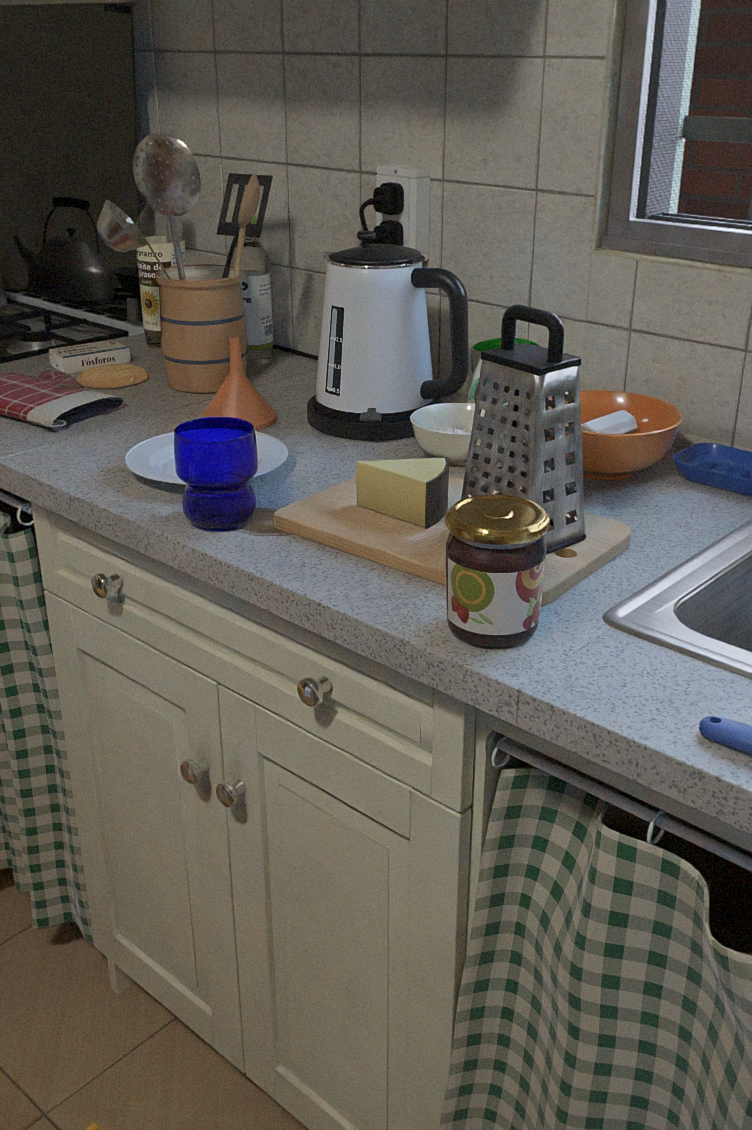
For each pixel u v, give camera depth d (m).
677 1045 0.994
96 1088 1.591
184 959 1.507
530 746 0.960
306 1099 1.393
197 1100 1.572
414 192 1.518
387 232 1.533
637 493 1.262
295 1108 1.421
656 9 1.318
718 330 1.318
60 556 1.396
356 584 1.054
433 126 1.500
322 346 1.437
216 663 1.216
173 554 1.159
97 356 1.720
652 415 1.350
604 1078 1.038
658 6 1.316
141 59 1.851
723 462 1.331
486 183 1.472
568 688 0.887
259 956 1.359
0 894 1.948
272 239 1.777
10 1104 1.567
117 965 1.660
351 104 1.582
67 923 1.884
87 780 1.528
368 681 1.059
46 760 1.653
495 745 0.998
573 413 1.050
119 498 1.249
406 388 1.420
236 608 1.157
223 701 1.231
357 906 1.186
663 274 1.343
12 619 1.546
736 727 0.809
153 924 1.538
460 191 1.503
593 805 1.011
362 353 1.396
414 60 1.487
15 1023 1.695
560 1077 1.058
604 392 1.377
